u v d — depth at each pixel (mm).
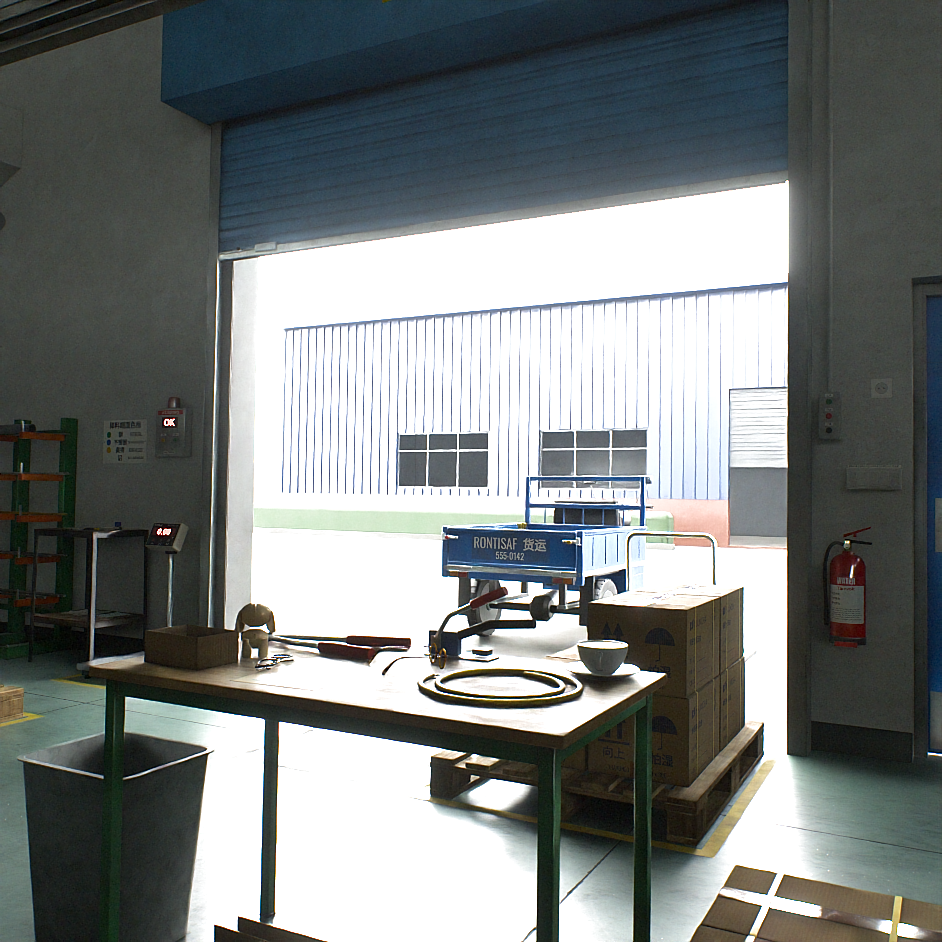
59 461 6349
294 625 7654
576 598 10011
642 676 1938
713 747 3394
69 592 6353
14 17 2808
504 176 4777
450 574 6716
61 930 2175
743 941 1556
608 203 4497
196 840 2298
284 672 1920
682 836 2951
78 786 2133
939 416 4065
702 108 4299
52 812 2179
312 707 1676
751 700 5065
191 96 5361
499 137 4824
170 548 5639
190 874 2285
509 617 8364
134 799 2109
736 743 3633
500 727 1498
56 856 2176
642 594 3552
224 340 5807
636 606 3172
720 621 3519
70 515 6363
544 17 4416
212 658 1962
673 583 4034
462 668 1996
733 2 4331
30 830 2219
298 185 5420
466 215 4880
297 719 1728
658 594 3560
